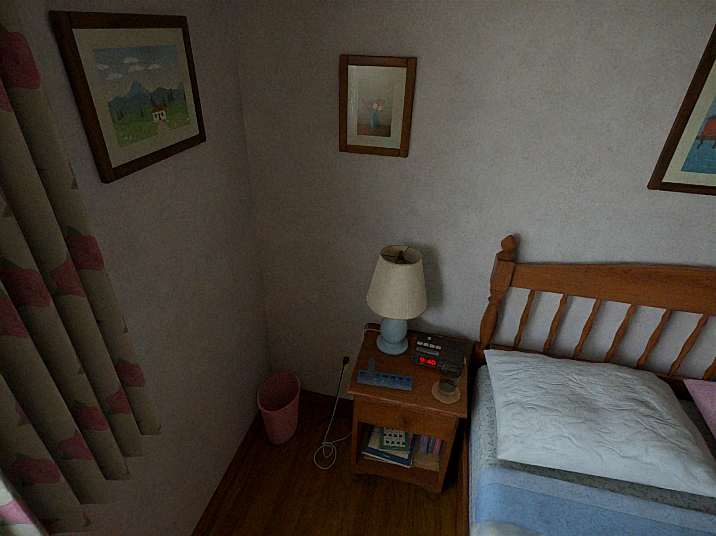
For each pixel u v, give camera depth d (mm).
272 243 1681
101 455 876
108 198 904
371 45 1222
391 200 1459
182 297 1232
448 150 1323
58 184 679
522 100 1200
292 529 1600
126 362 892
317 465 1830
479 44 1155
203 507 1563
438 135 1307
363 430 1807
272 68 1326
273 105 1387
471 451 1505
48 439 762
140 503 1175
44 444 767
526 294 1520
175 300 1200
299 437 1956
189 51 1068
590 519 1044
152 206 1046
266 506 1674
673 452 1119
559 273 1380
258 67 1335
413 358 1524
